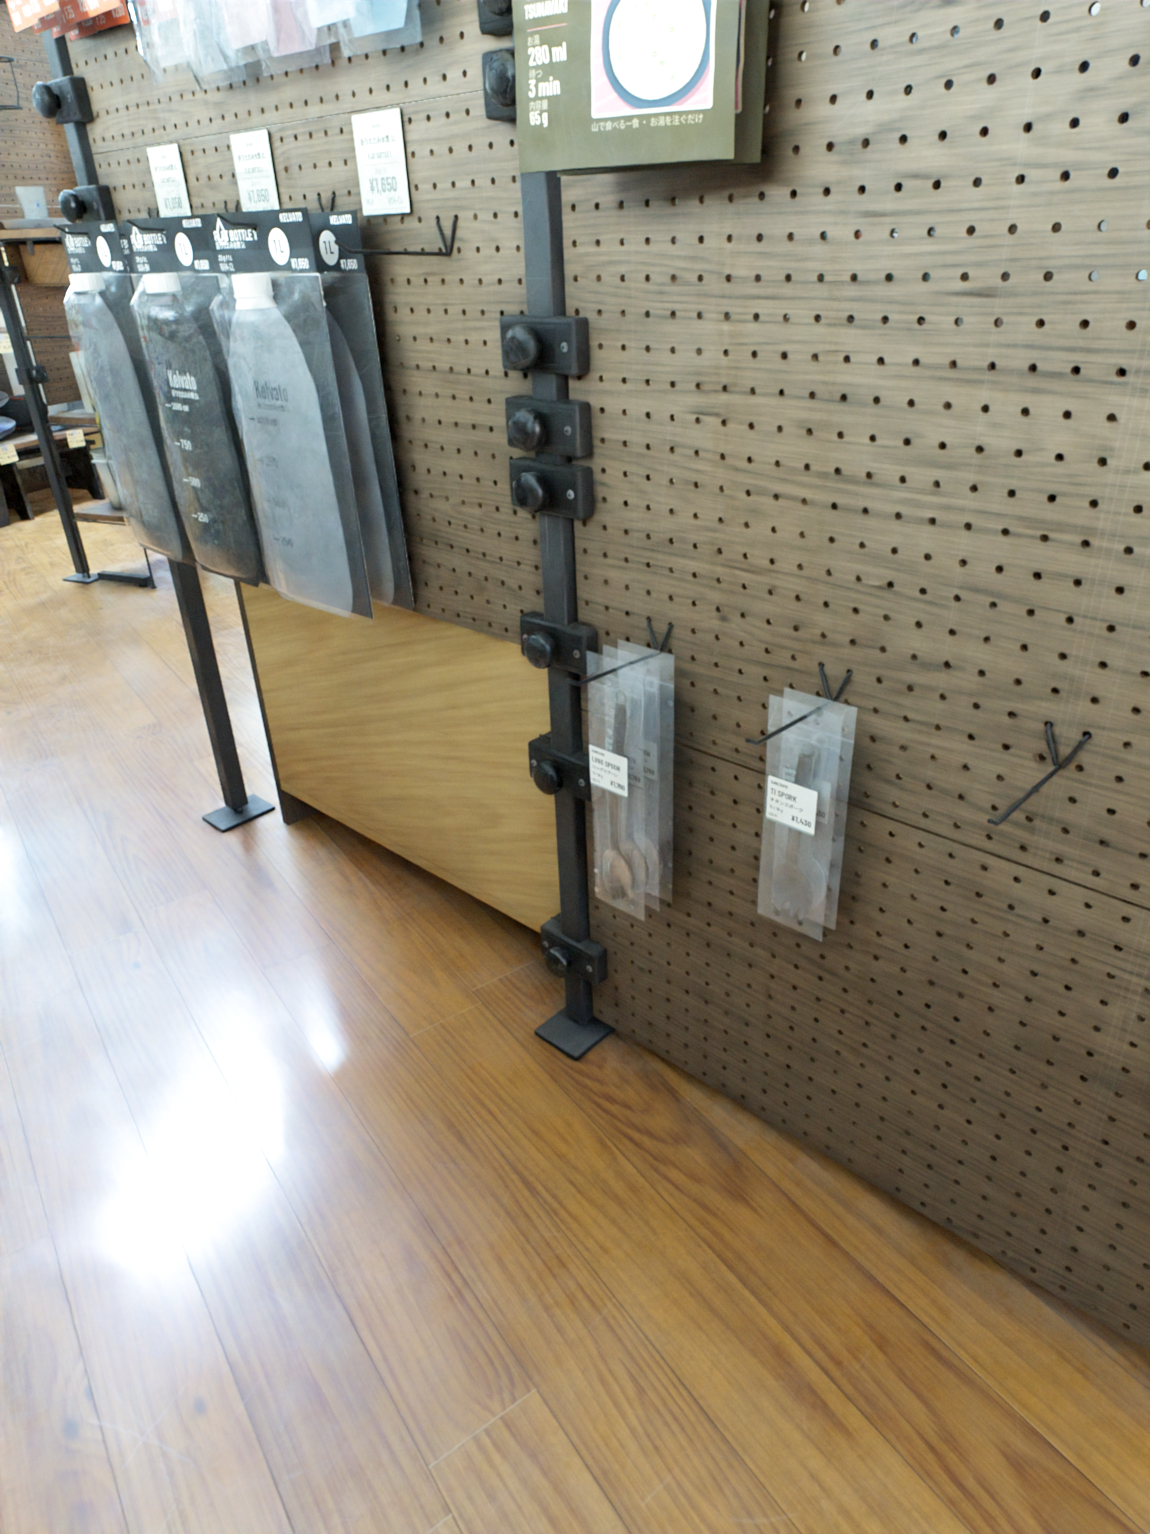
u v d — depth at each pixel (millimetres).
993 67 567
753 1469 779
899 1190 951
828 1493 763
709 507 808
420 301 945
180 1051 1203
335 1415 825
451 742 1247
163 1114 1117
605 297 801
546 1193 1007
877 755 786
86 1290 932
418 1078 1150
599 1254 945
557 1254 947
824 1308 891
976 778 735
